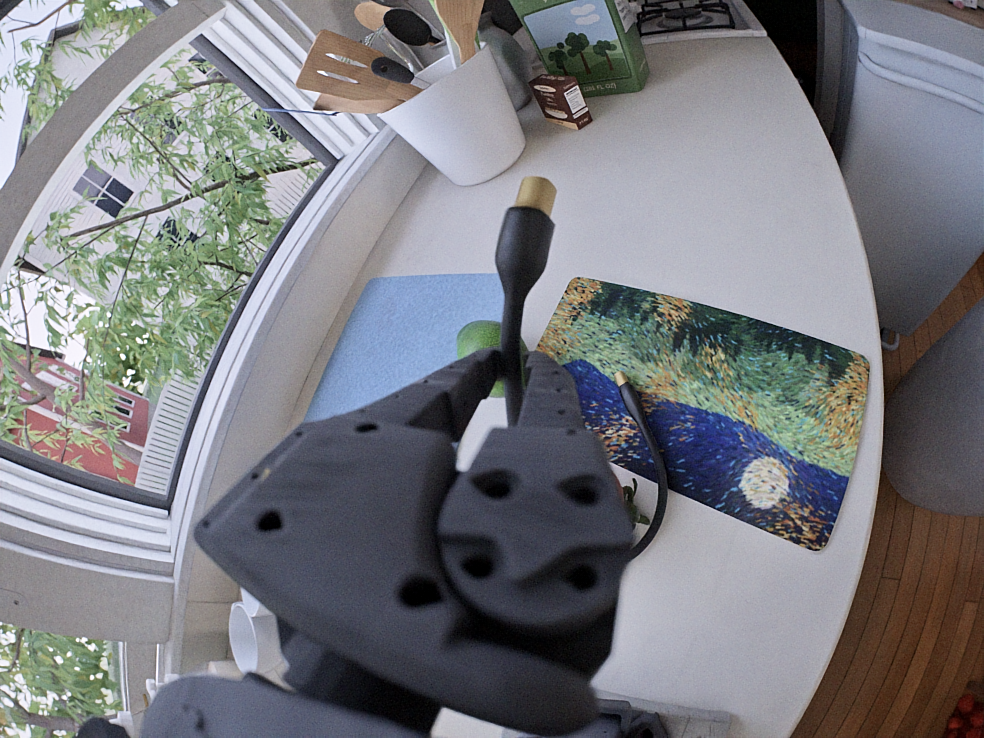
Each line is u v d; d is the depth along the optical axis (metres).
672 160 0.299
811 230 0.198
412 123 0.343
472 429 0.292
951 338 0.317
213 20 0.233
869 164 0.356
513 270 0.093
